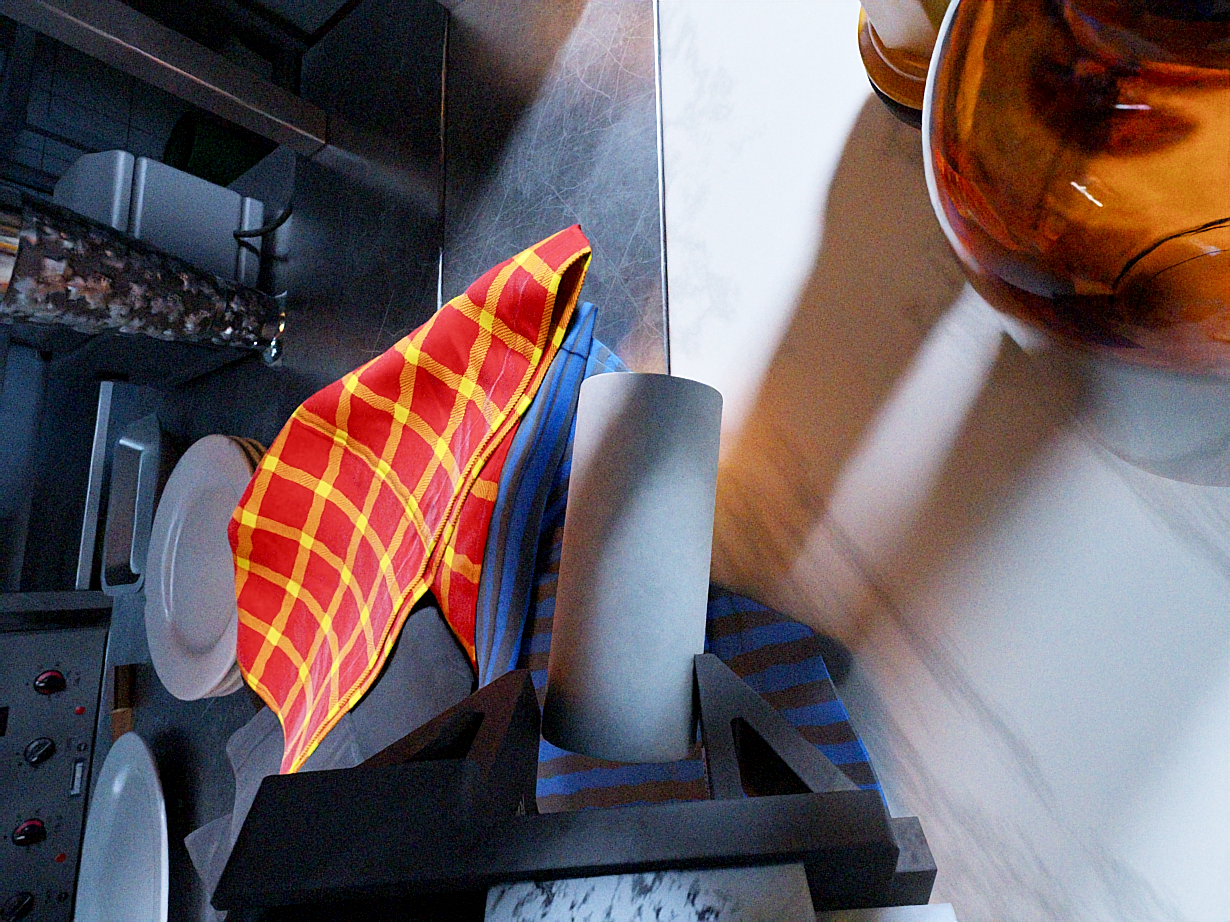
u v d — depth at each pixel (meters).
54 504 1.744
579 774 0.256
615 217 0.303
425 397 0.334
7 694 1.427
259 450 0.539
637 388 0.150
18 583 1.994
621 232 0.299
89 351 0.585
